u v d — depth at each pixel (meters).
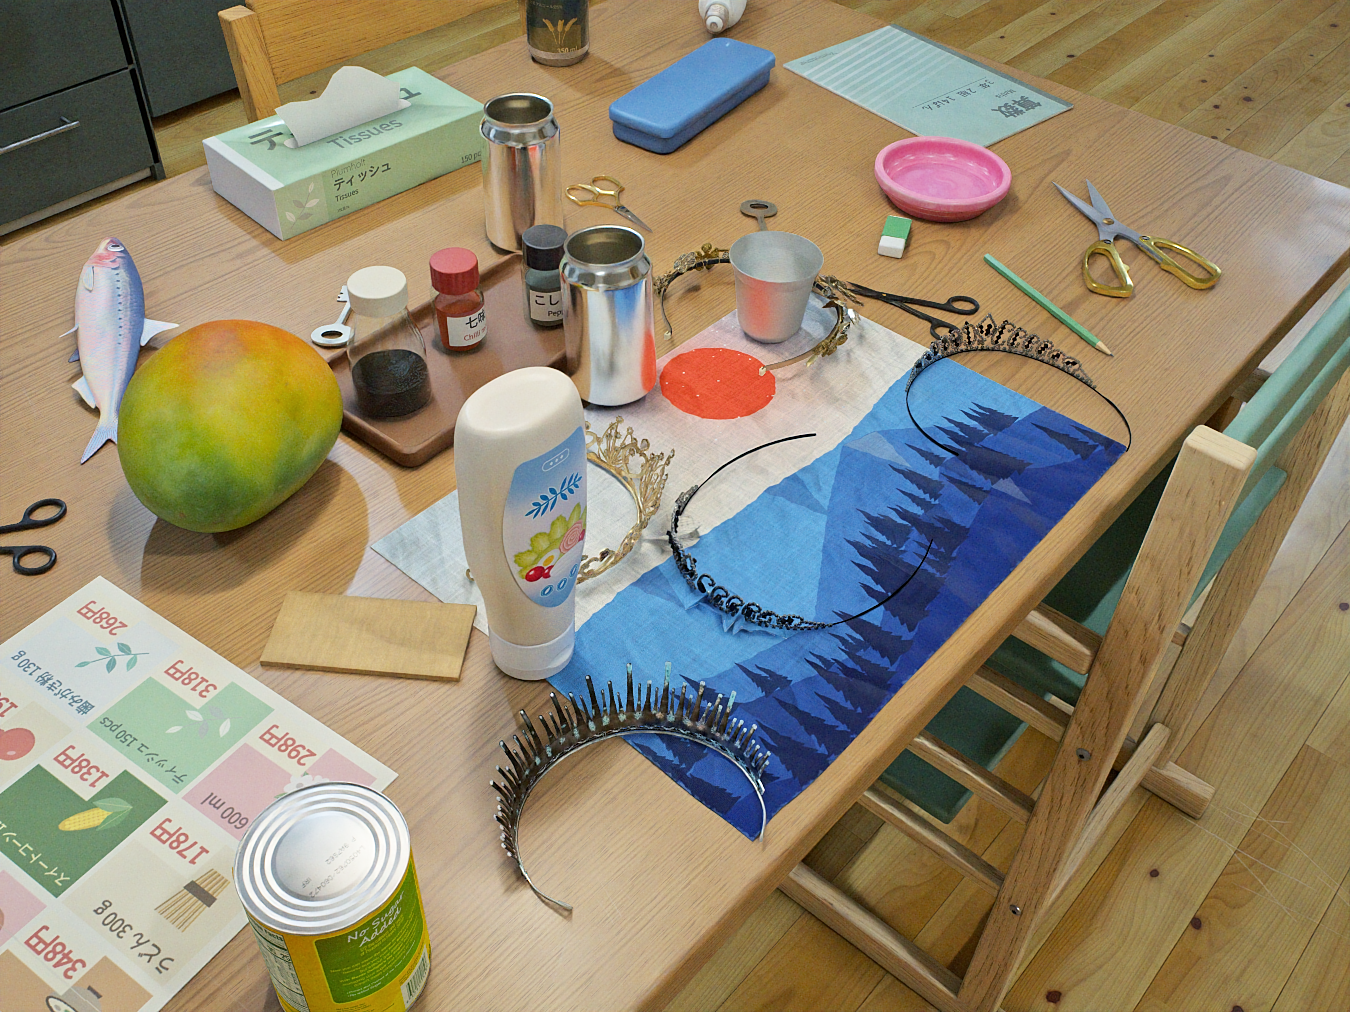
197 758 0.714
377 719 0.738
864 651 0.786
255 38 1.283
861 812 1.519
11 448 0.897
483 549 0.672
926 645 0.791
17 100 2.235
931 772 1.232
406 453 0.882
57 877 0.659
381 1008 0.595
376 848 0.565
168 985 0.619
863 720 0.748
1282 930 1.425
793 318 0.991
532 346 0.993
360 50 1.379
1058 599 1.075
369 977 0.572
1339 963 1.399
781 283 0.953
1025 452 0.927
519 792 0.694
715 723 0.719
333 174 1.101
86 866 0.664
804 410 0.954
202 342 0.802
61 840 0.674
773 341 1.006
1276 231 1.165
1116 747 0.971
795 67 1.372
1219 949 1.406
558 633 0.738
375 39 1.387
